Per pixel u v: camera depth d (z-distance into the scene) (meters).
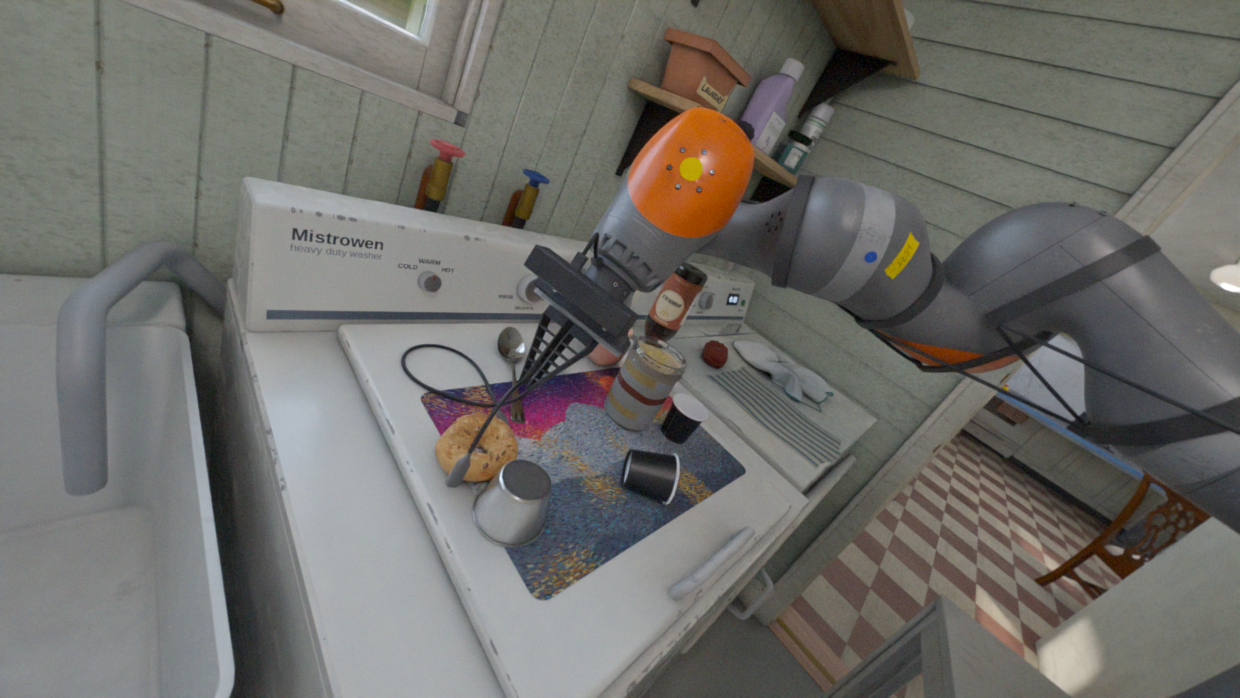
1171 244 3.419
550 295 0.469
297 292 0.537
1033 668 0.593
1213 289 3.964
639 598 0.412
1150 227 1.003
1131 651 1.723
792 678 1.467
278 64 0.558
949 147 1.251
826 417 1.117
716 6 0.953
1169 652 1.583
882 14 1.033
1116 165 1.039
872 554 2.295
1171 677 1.507
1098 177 1.057
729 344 1.284
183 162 0.553
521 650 0.331
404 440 0.449
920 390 1.295
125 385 0.545
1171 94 0.986
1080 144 1.079
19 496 0.532
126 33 0.468
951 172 1.246
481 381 0.587
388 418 0.465
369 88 0.634
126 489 0.606
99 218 0.534
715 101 0.901
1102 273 0.399
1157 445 0.387
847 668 1.598
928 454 1.270
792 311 1.542
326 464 0.415
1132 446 0.407
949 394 1.235
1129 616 1.862
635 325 1.081
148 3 0.466
